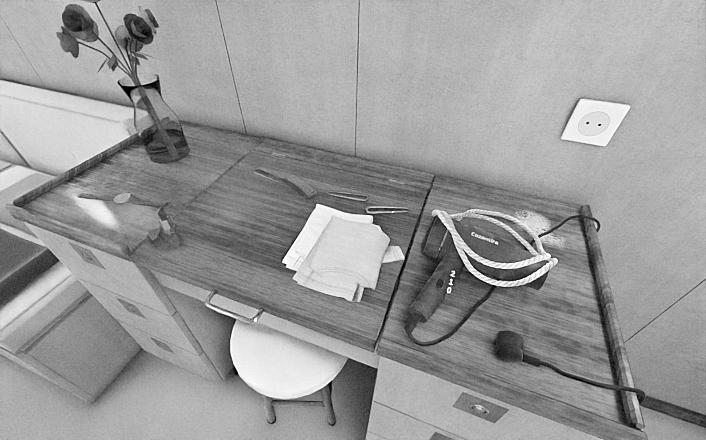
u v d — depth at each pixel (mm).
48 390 1154
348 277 572
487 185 808
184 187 783
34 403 1123
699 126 581
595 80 593
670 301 831
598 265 595
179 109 1029
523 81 635
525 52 604
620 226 752
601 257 607
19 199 718
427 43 654
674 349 926
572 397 444
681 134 598
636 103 593
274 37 762
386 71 719
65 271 966
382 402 646
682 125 589
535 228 688
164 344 1009
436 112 737
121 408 1114
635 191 691
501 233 677
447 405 544
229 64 855
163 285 726
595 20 541
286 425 1081
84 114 1041
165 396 1143
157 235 613
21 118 1183
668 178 652
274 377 768
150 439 1049
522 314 537
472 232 561
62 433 1059
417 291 569
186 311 838
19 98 1128
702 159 611
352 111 812
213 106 969
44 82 1193
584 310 544
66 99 1107
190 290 686
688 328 864
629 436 398
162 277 696
